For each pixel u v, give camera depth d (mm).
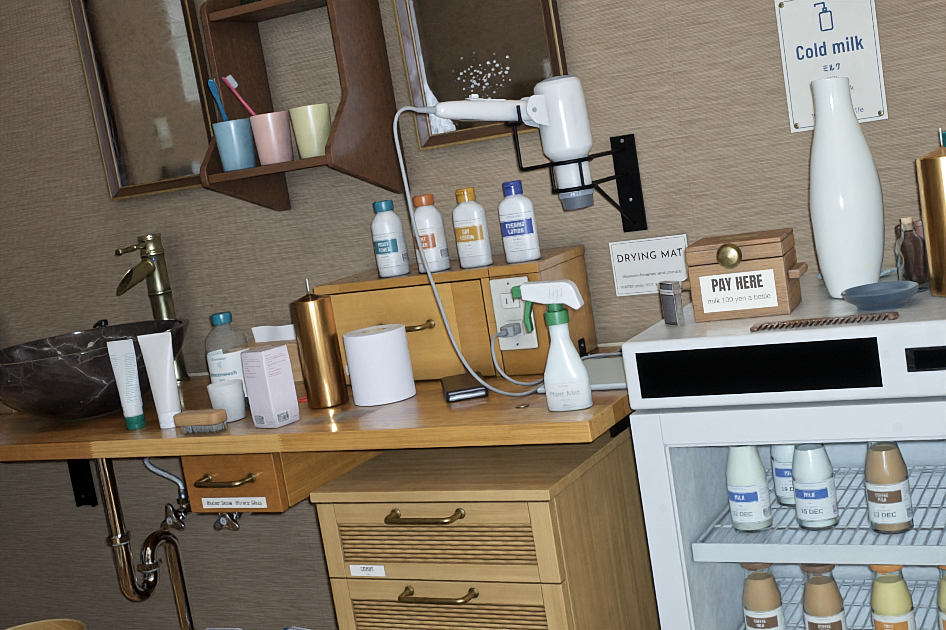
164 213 2650
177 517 2607
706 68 2067
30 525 3024
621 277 2203
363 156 2232
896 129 1950
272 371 1990
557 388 1780
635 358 1668
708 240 1766
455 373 2158
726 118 2068
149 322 2592
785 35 1998
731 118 2064
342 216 2447
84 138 2711
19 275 2880
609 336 2238
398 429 1846
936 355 1489
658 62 2102
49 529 2996
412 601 1851
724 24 2040
